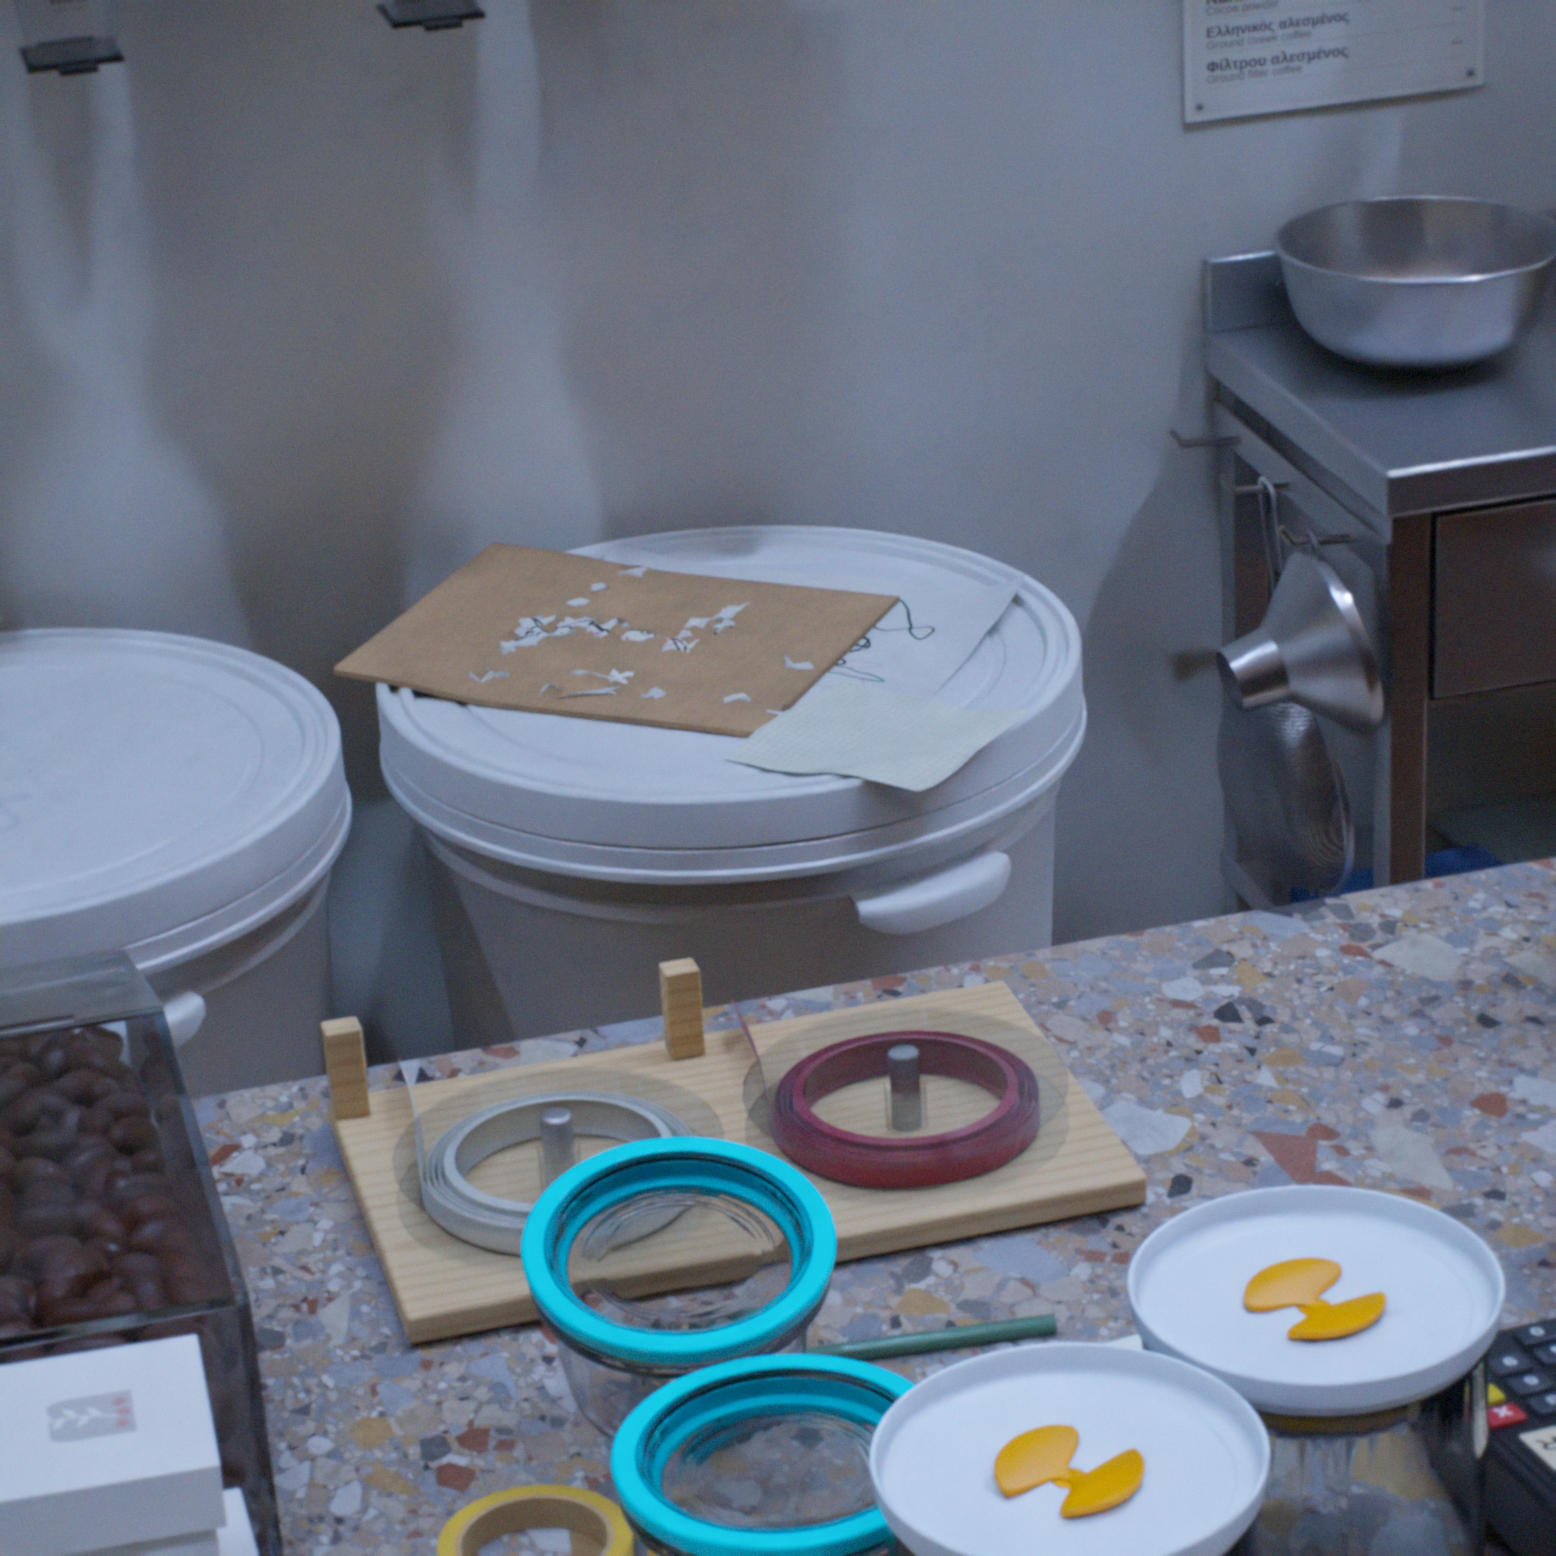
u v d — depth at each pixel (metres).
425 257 2.479
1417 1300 1.214
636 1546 1.306
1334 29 2.579
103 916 2.119
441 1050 2.699
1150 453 2.667
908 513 2.636
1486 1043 1.584
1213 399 2.664
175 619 2.528
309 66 2.412
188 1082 2.208
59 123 2.385
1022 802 2.276
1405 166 2.635
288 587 2.540
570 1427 1.372
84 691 2.395
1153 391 2.650
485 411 2.529
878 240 2.555
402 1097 1.564
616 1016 2.282
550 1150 1.480
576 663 2.381
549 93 2.459
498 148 2.464
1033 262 2.590
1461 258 2.609
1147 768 2.761
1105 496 2.671
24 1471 1.077
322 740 2.306
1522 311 2.482
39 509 2.475
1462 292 2.452
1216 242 2.620
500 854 2.248
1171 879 2.802
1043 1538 1.113
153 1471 1.074
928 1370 1.392
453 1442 1.367
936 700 2.312
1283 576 2.463
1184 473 2.680
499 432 2.537
